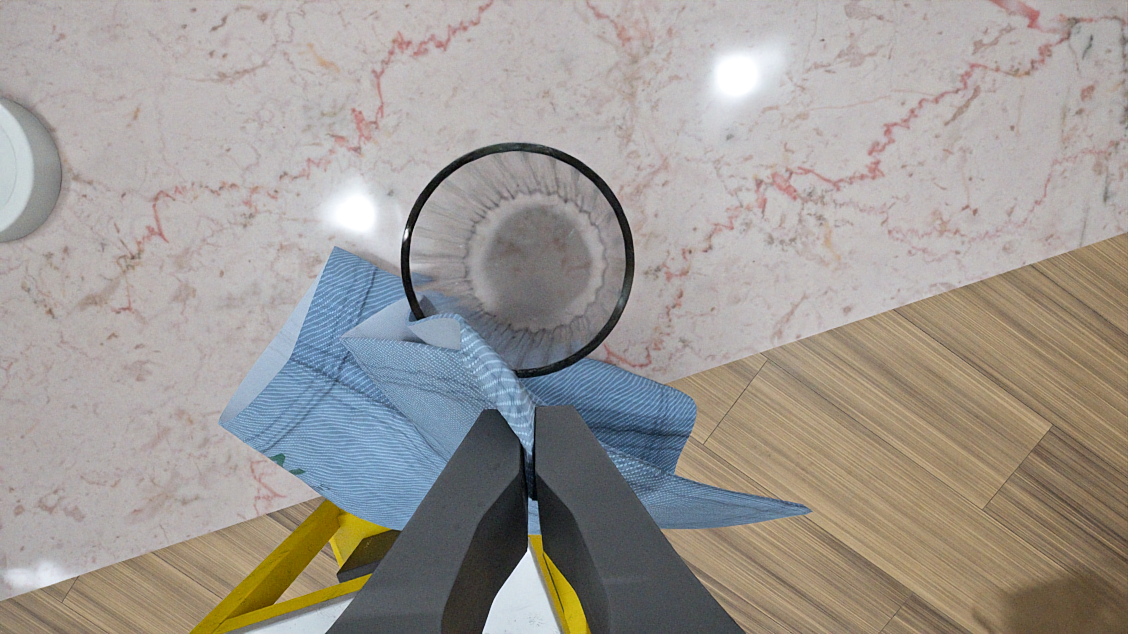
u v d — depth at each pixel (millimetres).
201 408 277
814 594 1017
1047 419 971
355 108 260
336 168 263
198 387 276
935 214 256
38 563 288
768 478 997
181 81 261
